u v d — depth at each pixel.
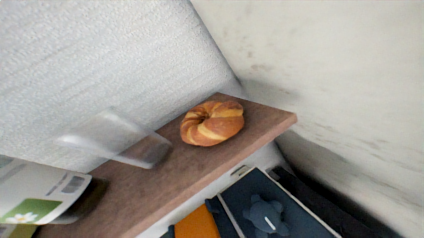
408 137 0.132
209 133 0.146
